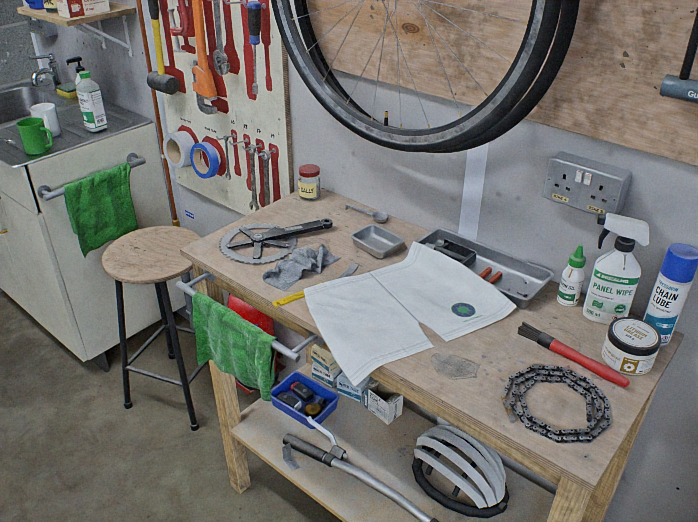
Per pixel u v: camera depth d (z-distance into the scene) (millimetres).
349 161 1581
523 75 1034
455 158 1360
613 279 1142
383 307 1242
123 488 1918
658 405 1283
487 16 1151
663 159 1066
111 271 1840
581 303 1259
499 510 1500
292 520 1831
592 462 925
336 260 1387
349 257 1400
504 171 1292
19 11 1929
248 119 1746
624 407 1019
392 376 1098
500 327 1194
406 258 1380
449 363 1109
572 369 1096
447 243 1408
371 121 1311
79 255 2076
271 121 1684
